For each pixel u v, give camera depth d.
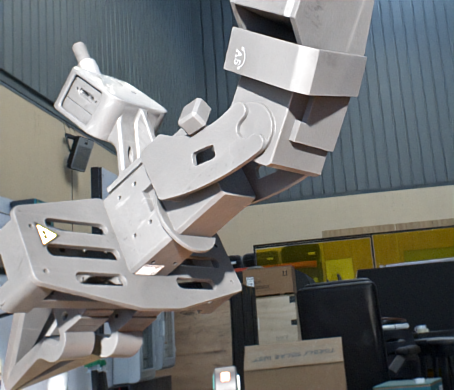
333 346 4.236
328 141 0.434
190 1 16.049
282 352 4.235
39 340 0.498
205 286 0.514
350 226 14.707
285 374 4.140
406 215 14.675
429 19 15.562
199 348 5.653
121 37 10.900
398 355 5.289
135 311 0.471
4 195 6.921
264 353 4.242
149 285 0.454
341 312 5.211
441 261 9.056
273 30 0.439
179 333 5.702
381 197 14.791
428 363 8.647
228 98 15.526
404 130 15.066
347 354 5.186
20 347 0.485
